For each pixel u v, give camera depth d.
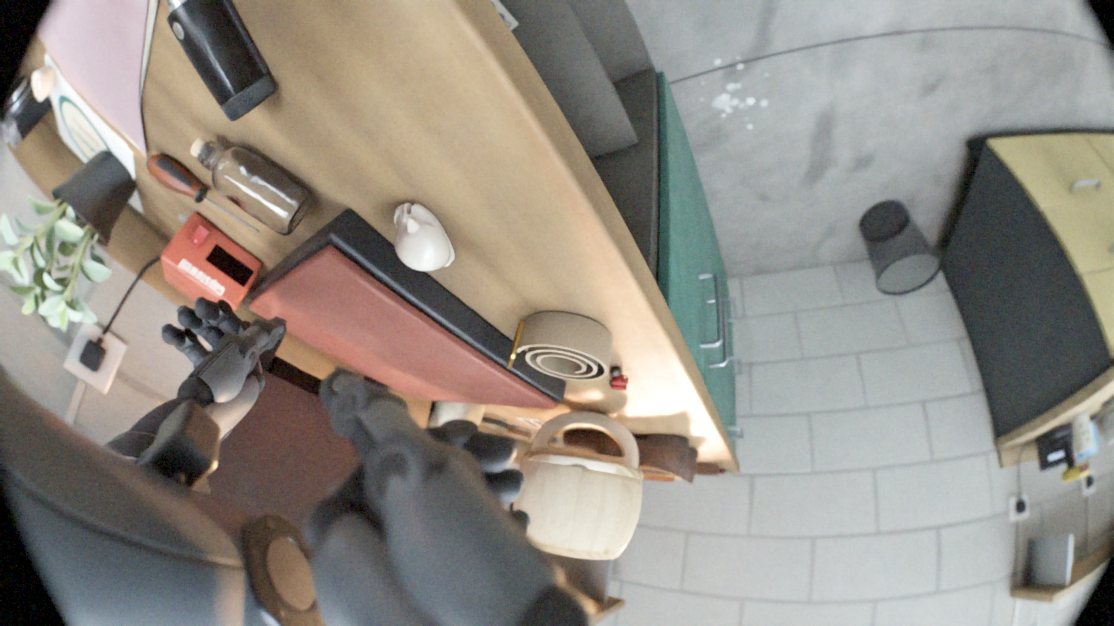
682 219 0.561
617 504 0.388
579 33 0.428
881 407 0.942
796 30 0.650
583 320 0.295
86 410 0.202
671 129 0.649
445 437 0.119
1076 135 0.332
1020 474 0.511
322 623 0.068
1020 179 0.466
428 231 0.209
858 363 1.069
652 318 0.281
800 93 0.792
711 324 0.728
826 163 0.952
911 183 0.886
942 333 0.917
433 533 0.055
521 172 0.178
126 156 0.187
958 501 0.625
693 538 1.045
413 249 0.208
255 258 0.321
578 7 0.662
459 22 0.112
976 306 0.780
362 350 0.392
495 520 0.062
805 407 1.100
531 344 0.289
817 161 0.957
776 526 0.931
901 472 0.794
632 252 0.245
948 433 0.753
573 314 0.295
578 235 0.213
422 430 0.087
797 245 1.294
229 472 0.244
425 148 0.172
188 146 0.178
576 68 0.478
